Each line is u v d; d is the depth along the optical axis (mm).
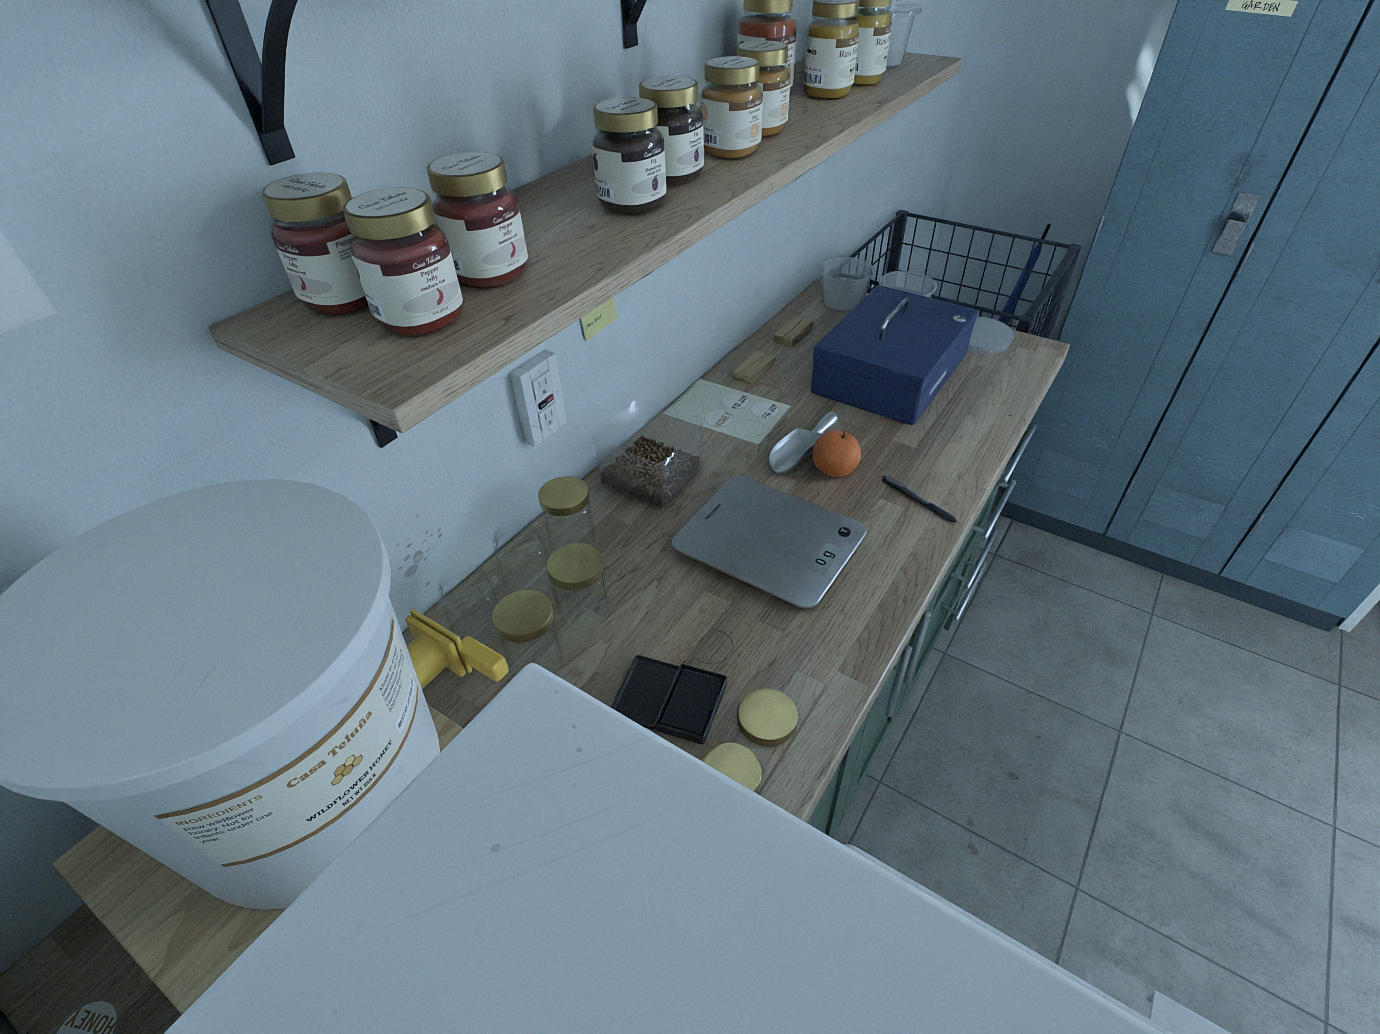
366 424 811
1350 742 1820
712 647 945
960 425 1277
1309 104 1437
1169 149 1598
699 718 852
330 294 619
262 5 584
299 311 650
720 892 107
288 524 551
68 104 509
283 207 576
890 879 108
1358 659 1996
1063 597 2177
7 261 509
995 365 1414
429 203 568
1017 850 1649
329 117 658
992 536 1639
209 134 586
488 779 120
